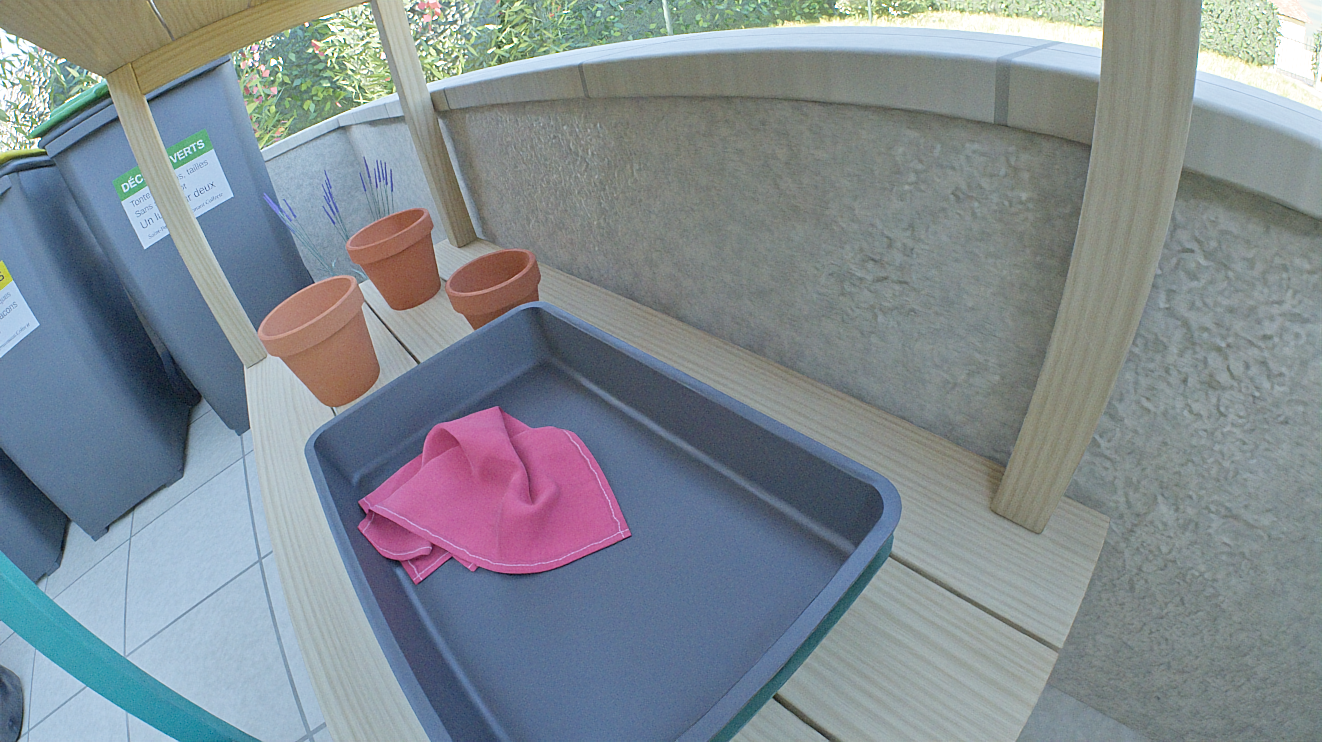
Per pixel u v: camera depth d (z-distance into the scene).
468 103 0.710
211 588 0.729
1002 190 0.277
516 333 0.504
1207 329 0.206
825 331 0.462
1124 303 0.199
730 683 0.250
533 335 0.514
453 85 0.724
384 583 0.299
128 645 0.616
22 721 0.418
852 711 0.251
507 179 0.778
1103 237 0.194
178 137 0.777
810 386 0.478
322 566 0.393
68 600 0.696
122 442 0.864
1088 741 0.366
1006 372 0.338
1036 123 0.228
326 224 1.588
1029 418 0.275
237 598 0.709
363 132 1.334
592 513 0.359
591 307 0.664
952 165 0.295
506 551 0.332
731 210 0.470
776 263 0.464
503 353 0.500
